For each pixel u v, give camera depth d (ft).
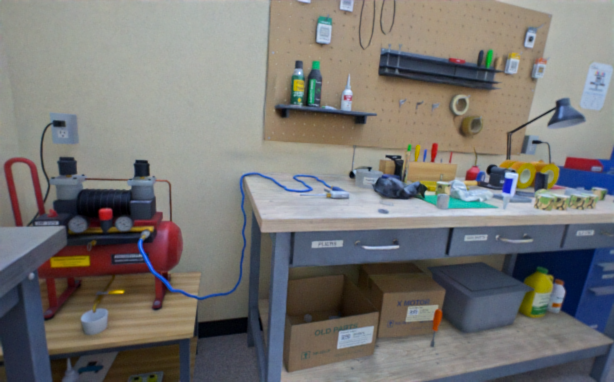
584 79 5.967
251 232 4.473
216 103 4.188
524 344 4.209
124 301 3.609
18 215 3.201
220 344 4.839
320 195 3.070
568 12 5.488
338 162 4.906
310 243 2.655
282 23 4.120
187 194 4.362
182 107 4.081
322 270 5.298
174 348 4.245
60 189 3.167
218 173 4.415
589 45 5.803
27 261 1.488
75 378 3.343
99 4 3.578
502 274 4.876
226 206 4.561
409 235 2.939
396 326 4.133
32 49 3.502
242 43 4.104
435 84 4.990
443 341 4.146
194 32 3.917
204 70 4.051
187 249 4.547
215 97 4.167
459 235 3.119
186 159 4.248
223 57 4.079
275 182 3.654
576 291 5.370
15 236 1.645
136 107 3.930
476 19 4.924
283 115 4.266
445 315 4.647
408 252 2.984
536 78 5.542
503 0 5.062
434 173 4.811
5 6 3.351
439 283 4.729
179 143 4.174
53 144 3.771
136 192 3.381
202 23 3.918
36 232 1.719
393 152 5.148
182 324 3.282
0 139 3.374
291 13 4.123
